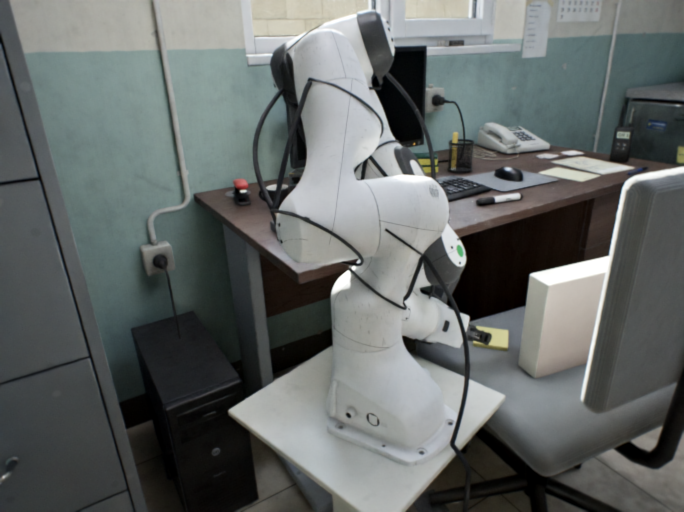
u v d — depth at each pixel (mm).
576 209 1486
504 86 2033
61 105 1237
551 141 2311
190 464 1181
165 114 1374
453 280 859
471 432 767
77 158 1294
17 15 1135
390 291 702
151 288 1514
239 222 1220
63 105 1239
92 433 904
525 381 1012
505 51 1974
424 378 765
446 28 1910
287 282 1579
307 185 658
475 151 1896
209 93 1418
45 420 850
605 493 1334
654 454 883
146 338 1373
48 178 735
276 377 1853
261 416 816
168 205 1460
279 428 789
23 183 721
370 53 793
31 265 761
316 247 642
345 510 905
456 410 813
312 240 636
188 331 1399
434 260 827
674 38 2573
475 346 1133
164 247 1443
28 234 745
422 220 677
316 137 690
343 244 649
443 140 1951
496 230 1780
